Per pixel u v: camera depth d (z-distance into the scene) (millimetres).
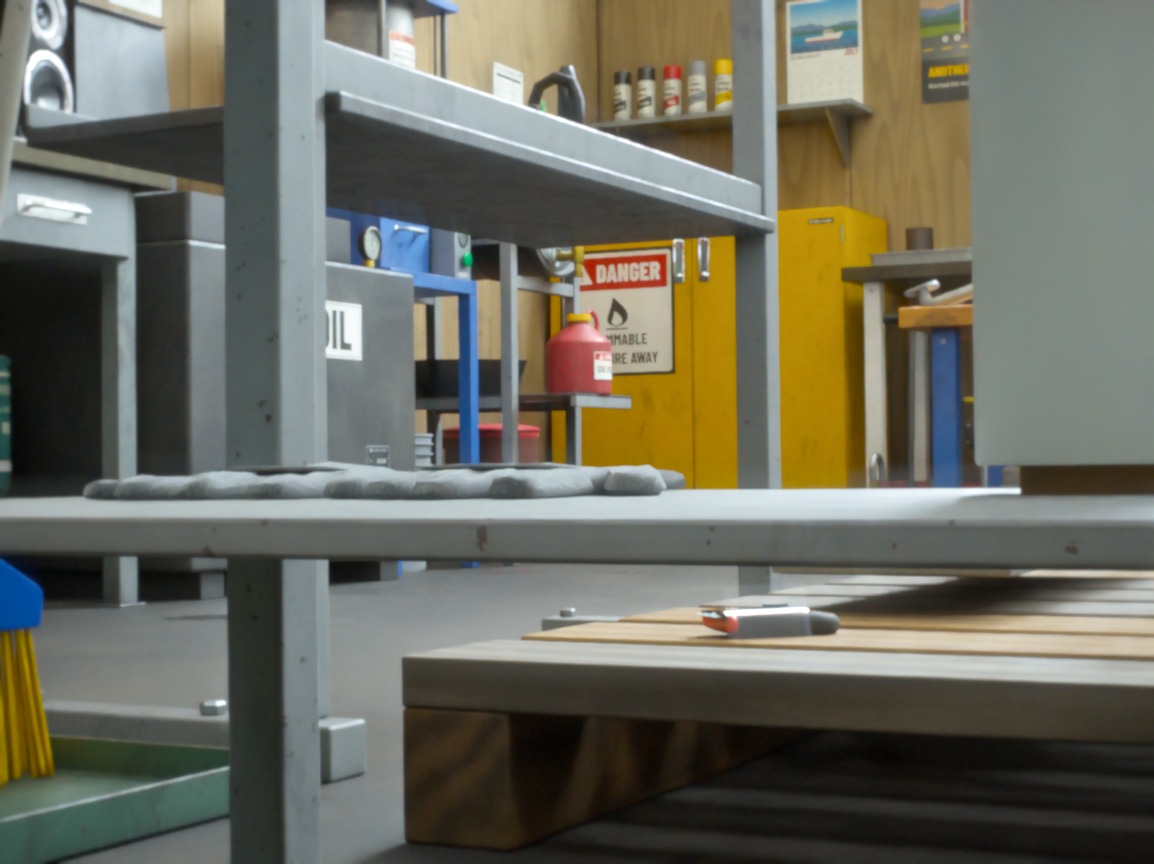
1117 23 743
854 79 6823
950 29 6667
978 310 792
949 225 6664
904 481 6273
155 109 4831
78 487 4168
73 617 3638
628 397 5610
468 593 4230
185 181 5076
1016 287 764
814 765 1763
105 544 573
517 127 2096
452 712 1400
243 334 1117
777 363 2765
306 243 1132
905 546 462
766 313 2734
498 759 1381
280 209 1110
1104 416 742
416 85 1911
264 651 1108
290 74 1121
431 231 5309
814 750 1855
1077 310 746
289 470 920
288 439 1113
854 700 1262
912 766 1749
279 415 1107
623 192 2299
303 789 1120
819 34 6884
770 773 1721
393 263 5126
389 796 1621
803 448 6394
